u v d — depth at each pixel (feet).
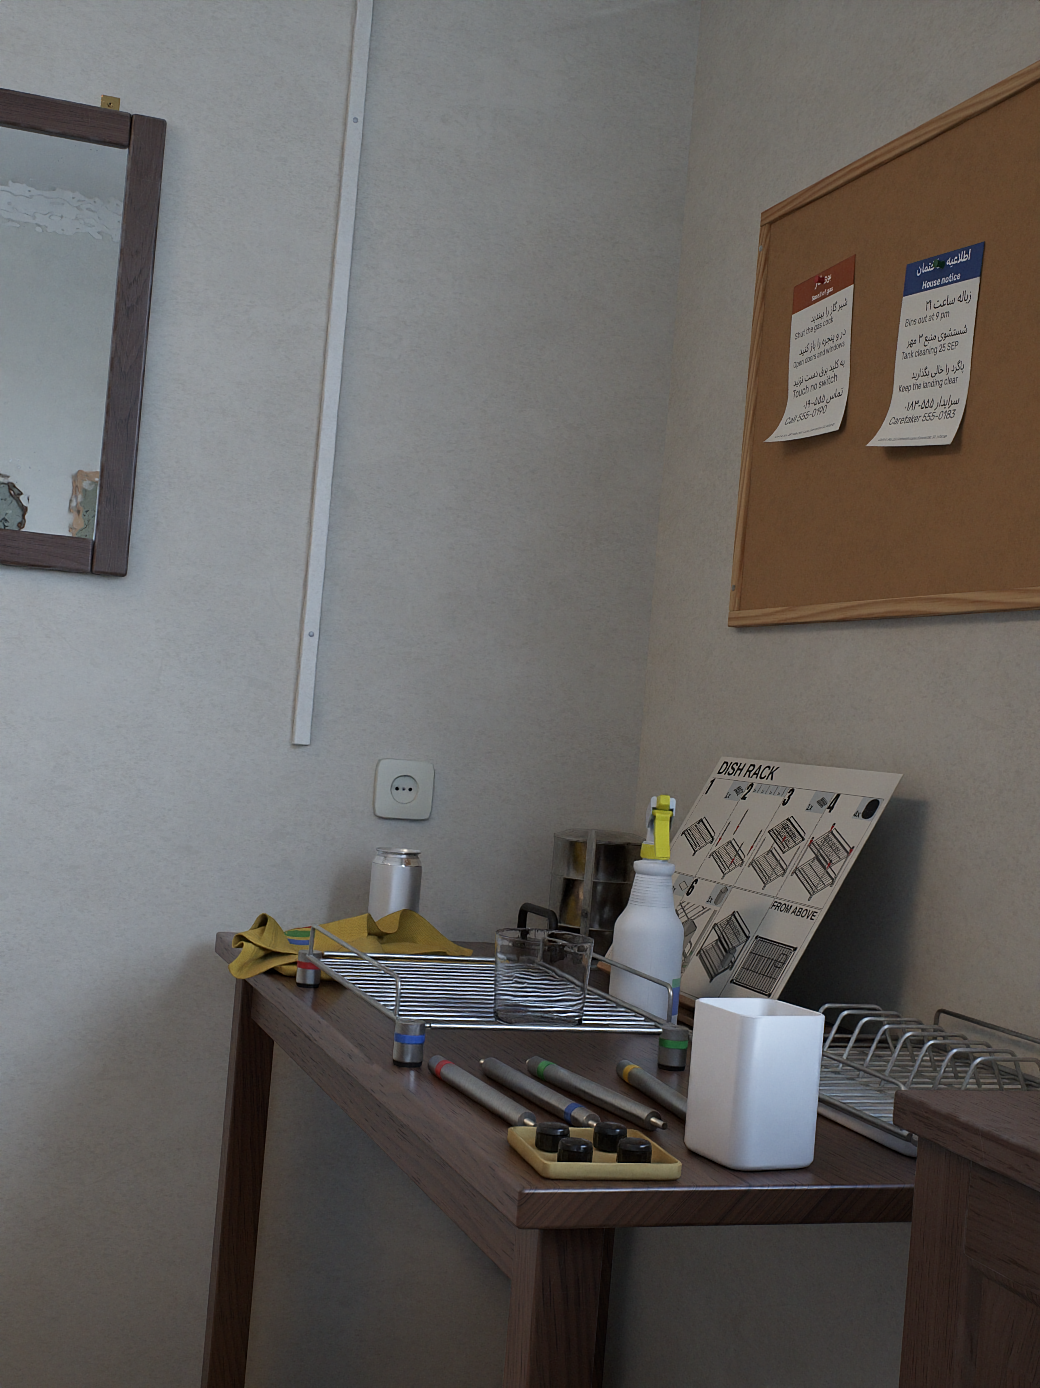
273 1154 7.650
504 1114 4.253
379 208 7.769
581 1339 3.819
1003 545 5.516
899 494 6.135
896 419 6.160
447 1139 4.173
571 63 8.068
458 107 7.887
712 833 6.748
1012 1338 3.079
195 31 7.490
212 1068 7.557
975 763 5.627
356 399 7.742
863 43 6.744
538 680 8.043
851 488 6.458
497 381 7.962
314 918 7.701
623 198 8.161
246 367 7.577
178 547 7.487
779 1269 6.547
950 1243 3.254
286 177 7.628
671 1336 7.364
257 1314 7.633
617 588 8.170
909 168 6.261
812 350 6.830
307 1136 7.700
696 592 7.766
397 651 7.816
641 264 8.195
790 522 6.892
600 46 8.115
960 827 5.676
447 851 7.904
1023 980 5.292
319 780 7.703
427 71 7.837
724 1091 4.006
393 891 7.341
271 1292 7.653
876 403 6.339
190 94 7.485
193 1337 7.541
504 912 7.998
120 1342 7.437
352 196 7.680
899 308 6.243
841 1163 4.141
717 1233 7.048
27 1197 7.303
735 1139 3.968
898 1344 5.759
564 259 8.065
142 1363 7.469
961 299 5.856
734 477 7.499
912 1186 4.000
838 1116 4.565
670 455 8.171
